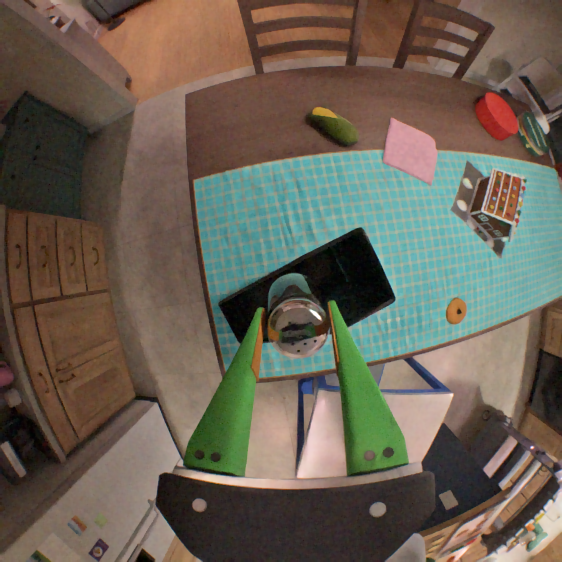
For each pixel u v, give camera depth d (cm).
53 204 103.4
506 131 42.7
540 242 50.5
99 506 55.2
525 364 122.7
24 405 57.3
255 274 59.9
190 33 125.1
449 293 55.9
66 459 64.1
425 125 52.7
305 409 139.6
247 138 57.5
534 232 50.7
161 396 147.9
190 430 148.4
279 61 123.5
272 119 56.5
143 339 145.4
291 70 54.6
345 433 8.9
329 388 58.9
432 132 52.6
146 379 147.9
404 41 52.5
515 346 123.3
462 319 55.4
